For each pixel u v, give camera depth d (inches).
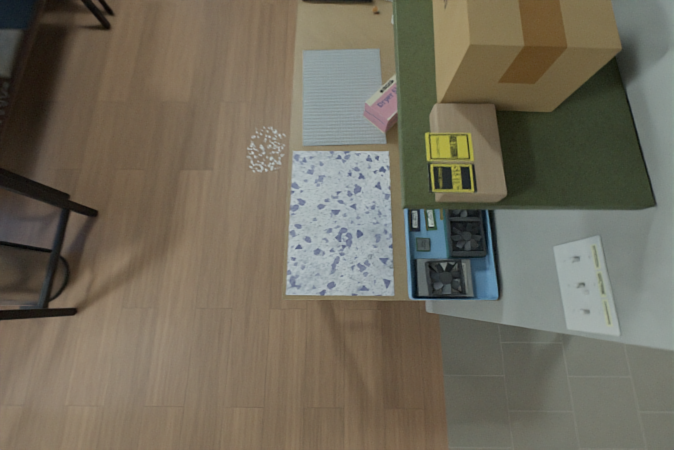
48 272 55.97
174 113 72.74
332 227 34.79
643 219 17.40
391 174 36.49
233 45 77.64
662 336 16.34
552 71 14.87
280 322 60.75
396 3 20.08
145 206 66.93
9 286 52.02
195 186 68.06
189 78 75.20
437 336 59.99
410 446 55.30
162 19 79.80
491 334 60.05
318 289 33.06
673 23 15.88
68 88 74.59
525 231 28.56
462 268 31.52
